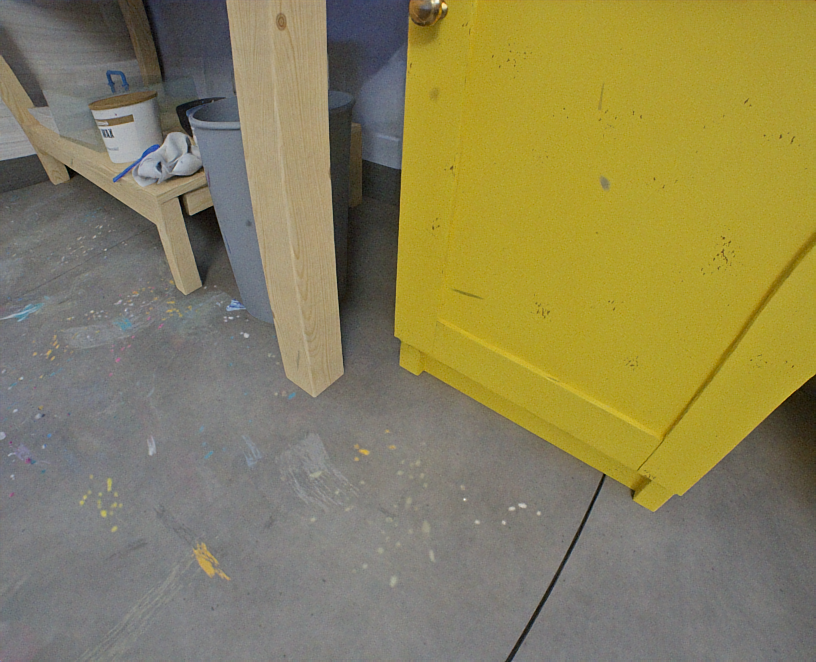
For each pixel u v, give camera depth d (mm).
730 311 303
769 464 549
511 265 435
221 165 535
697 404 361
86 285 832
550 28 274
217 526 469
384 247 972
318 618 399
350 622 399
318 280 513
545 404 502
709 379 346
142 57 1377
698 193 274
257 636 376
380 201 1164
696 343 340
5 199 1238
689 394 370
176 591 400
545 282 420
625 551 460
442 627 398
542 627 395
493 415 624
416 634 392
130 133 763
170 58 1416
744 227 263
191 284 809
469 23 303
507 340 497
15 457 499
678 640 375
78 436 540
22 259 919
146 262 904
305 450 565
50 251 951
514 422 616
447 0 301
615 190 321
